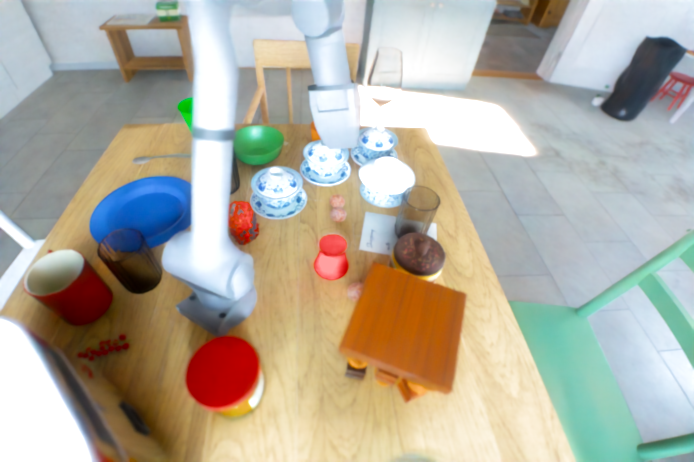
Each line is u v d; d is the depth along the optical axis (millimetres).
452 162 2073
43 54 2504
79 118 2221
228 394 351
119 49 2466
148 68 2549
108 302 504
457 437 416
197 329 496
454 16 2326
